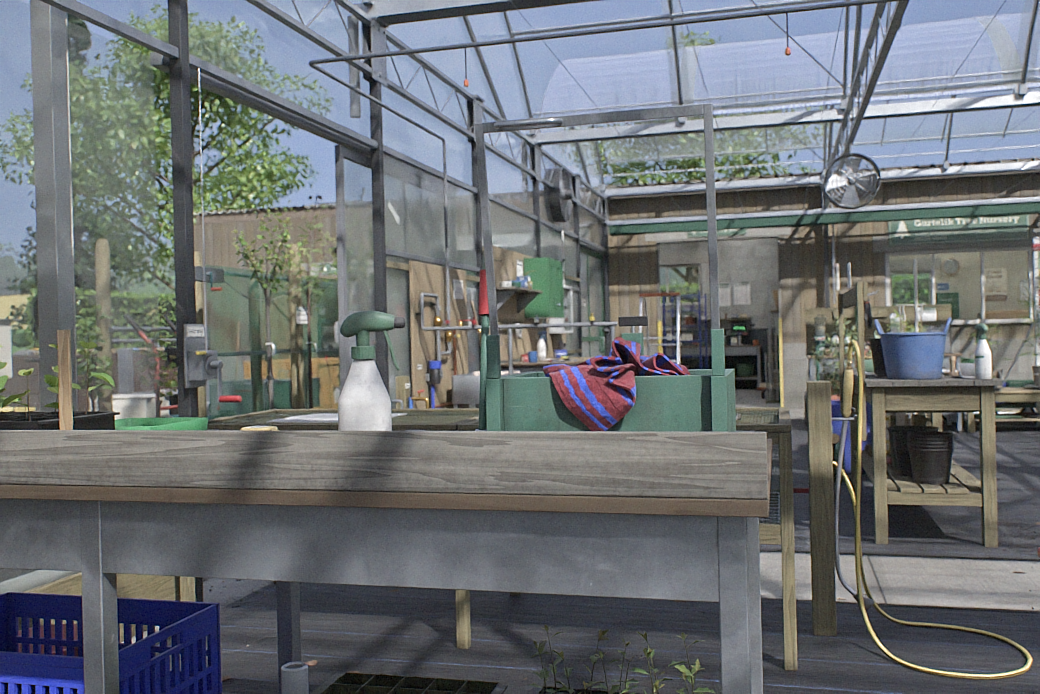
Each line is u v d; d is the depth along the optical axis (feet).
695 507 4.274
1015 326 40.546
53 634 9.382
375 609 12.596
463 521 4.672
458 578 4.682
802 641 10.893
